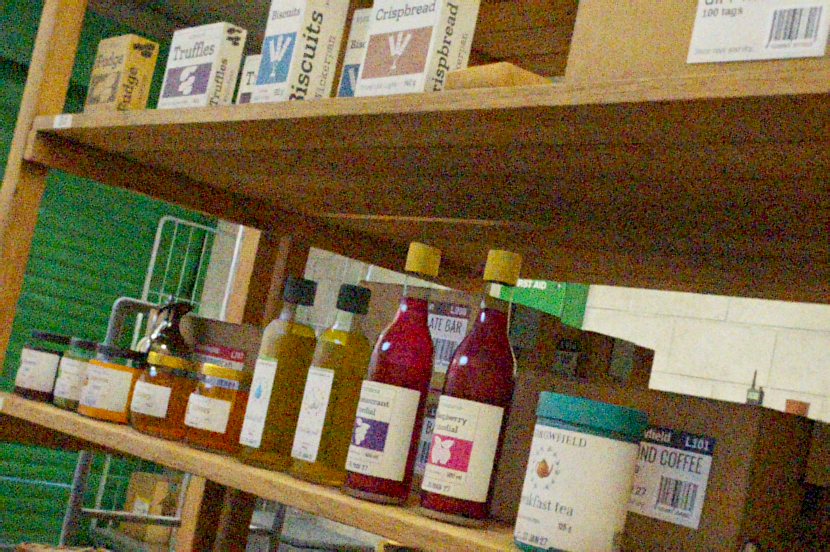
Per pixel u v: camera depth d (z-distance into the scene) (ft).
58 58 6.154
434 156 4.724
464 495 3.875
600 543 3.466
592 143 4.006
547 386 4.414
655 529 3.967
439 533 3.628
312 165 5.458
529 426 4.436
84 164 6.210
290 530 17.038
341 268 21.439
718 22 3.433
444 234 6.728
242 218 6.850
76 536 20.479
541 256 6.800
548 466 3.504
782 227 4.704
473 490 3.883
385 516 3.801
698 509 3.864
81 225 20.218
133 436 4.896
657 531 3.960
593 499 3.459
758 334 15.440
